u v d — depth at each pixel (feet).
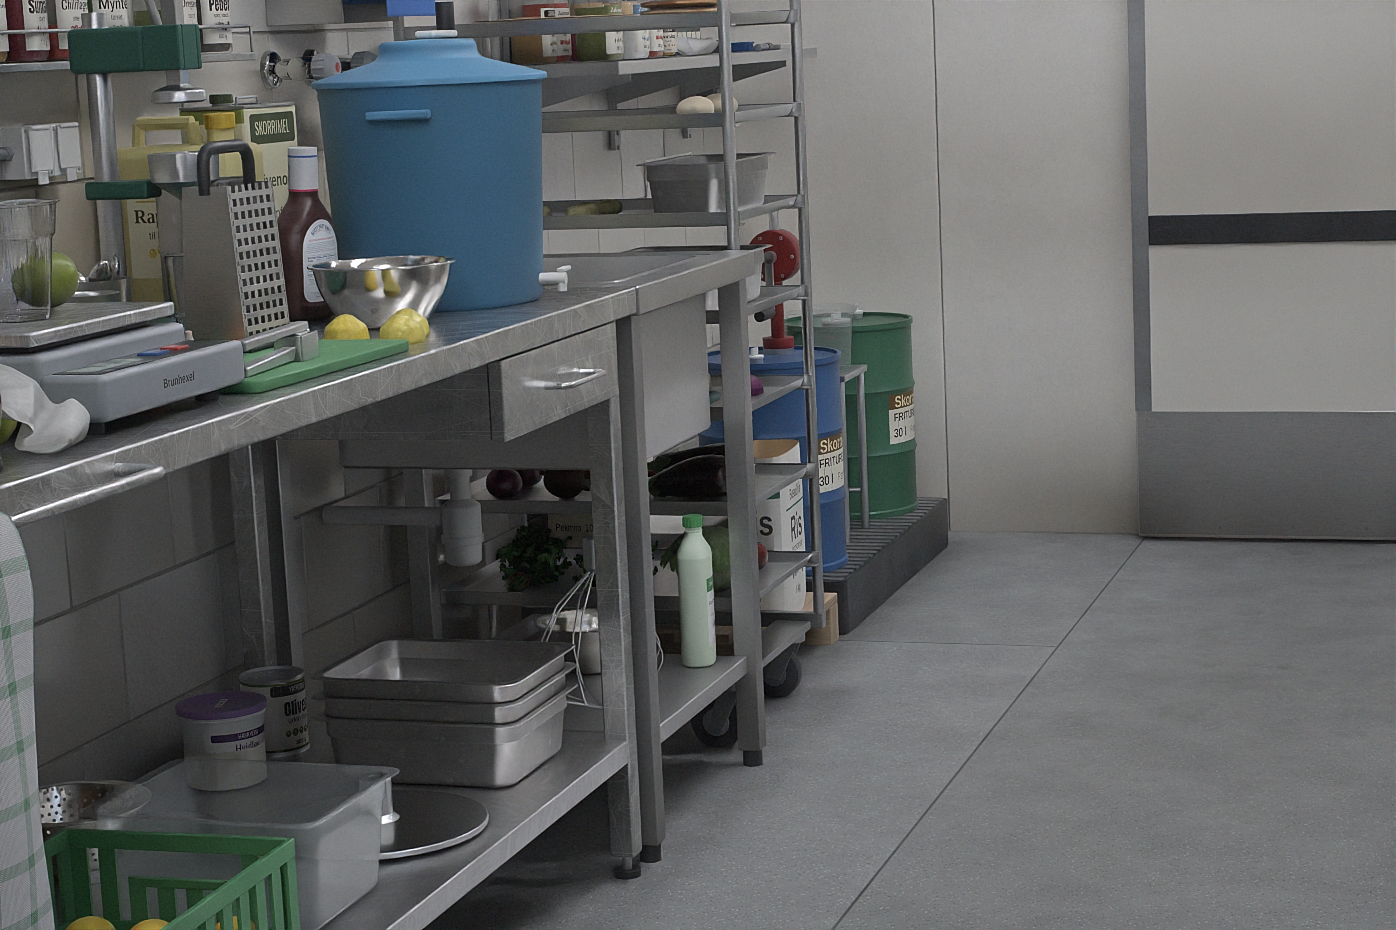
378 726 12.573
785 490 17.329
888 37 21.563
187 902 10.337
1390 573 19.681
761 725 15.299
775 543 17.273
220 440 9.076
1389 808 13.969
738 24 16.242
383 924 10.645
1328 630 17.986
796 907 12.832
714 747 15.742
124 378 8.792
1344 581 19.482
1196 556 20.612
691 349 14.493
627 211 16.564
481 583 16.568
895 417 20.645
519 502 15.816
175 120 12.583
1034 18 21.175
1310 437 20.752
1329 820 13.811
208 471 13.725
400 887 11.102
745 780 15.040
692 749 15.741
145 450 8.601
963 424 21.905
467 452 13.773
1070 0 21.064
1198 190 20.709
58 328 8.899
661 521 17.817
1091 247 21.337
